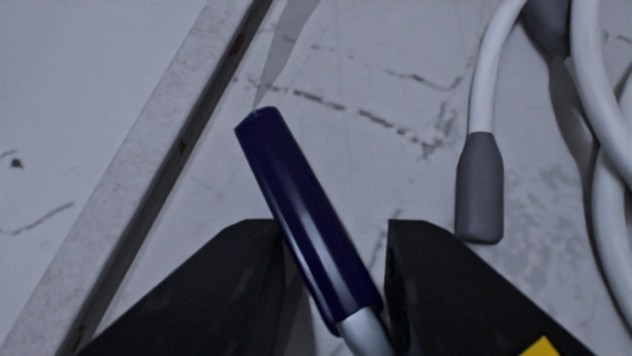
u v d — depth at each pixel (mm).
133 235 140
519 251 114
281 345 111
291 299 115
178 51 157
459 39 140
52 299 127
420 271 78
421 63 138
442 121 130
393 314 89
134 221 138
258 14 171
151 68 163
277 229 94
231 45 160
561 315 107
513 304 69
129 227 136
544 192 119
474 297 70
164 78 153
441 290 72
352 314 82
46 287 129
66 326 124
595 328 105
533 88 131
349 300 80
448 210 120
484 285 74
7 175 151
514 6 123
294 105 137
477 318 66
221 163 132
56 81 165
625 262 102
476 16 143
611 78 130
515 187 120
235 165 131
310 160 129
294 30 148
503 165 113
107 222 135
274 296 88
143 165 141
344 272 82
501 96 131
